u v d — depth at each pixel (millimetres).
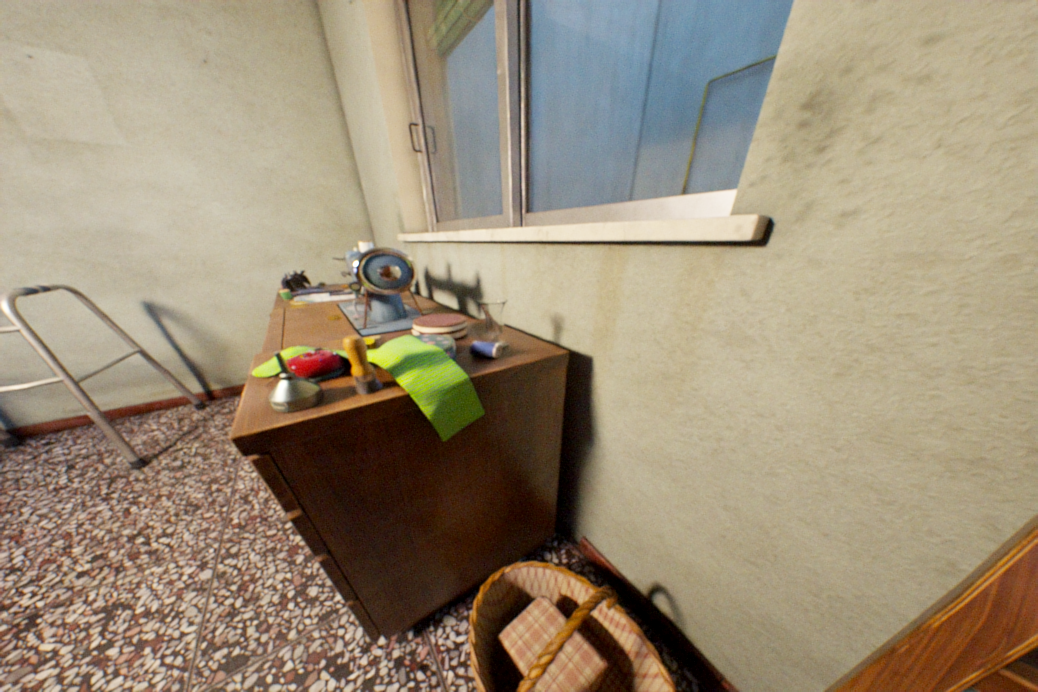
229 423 1433
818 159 267
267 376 448
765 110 284
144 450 1254
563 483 819
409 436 432
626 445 575
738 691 534
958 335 236
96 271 1262
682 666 607
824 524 349
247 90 1276
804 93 262
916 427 268
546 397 562
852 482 316
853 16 230
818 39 247
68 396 1367
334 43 1255
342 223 1640
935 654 215
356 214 1657
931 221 230
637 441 548
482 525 624
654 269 422
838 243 272
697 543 508
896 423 277
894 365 268
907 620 314
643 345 475
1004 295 215
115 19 1055
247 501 1003
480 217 935
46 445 1291
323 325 775
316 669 608
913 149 227
